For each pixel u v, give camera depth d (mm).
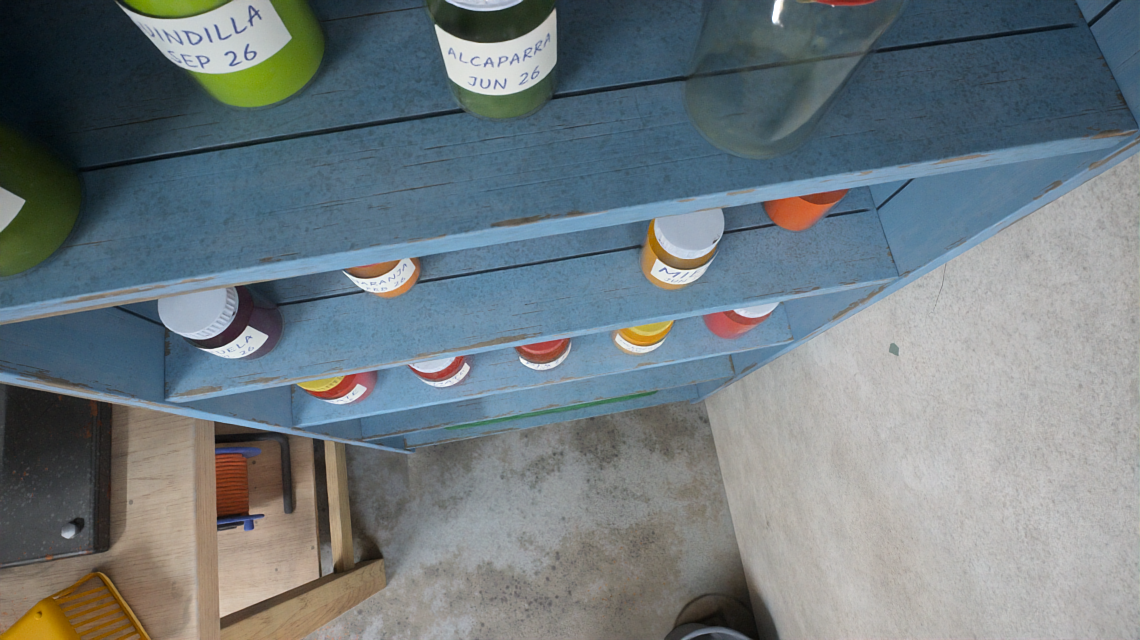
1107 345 449
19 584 704
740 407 1362
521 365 902
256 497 1354
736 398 1380
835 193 579
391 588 1530
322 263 339
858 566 912
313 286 620
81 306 337
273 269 336
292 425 876
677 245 523
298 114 357
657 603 1524
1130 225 417
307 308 614
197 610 700
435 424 1192
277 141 352
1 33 373
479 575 1540
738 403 1371
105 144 351
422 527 1571
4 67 366
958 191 523
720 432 1561
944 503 678
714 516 1582
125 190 343
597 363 903
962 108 361
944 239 551
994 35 376
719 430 1567
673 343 912
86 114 357
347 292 619
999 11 381
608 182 346
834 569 999
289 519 1342
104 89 361
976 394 600
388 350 603
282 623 965
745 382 1301
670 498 1594
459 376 837
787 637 1289
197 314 502
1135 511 445
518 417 1375
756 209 647
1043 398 518
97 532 698
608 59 369
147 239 335
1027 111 361
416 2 380
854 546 916
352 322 610
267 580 1307
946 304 625
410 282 606
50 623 620
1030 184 446
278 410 838
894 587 816
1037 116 360
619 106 360
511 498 1592
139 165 347
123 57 368
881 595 854
